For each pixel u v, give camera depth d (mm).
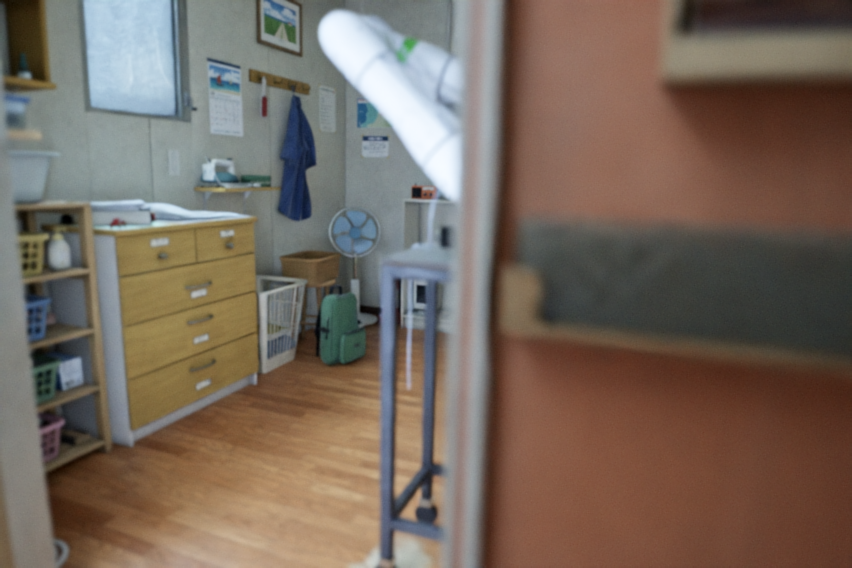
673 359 601
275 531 1736
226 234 2606
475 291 628
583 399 644
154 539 1677
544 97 606
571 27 584
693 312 542
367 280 4425
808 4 474
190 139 2885
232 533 1719
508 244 647
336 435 2388
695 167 563
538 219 582
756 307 521
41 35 1951
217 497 1908
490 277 638
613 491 649
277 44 3436
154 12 2695
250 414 2571
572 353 640
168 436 2335
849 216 522
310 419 2537
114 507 1830
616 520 653
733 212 557
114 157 2487
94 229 2092
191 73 2847
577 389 645
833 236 489
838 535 569
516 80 613
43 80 1982
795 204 537
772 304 516
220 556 1613
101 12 2370
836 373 547
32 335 1905
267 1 3312
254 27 3246
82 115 2326
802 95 520
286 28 3501
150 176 2677
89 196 2392
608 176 595
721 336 536
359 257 4418
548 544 689
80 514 1785
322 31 1208
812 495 572
